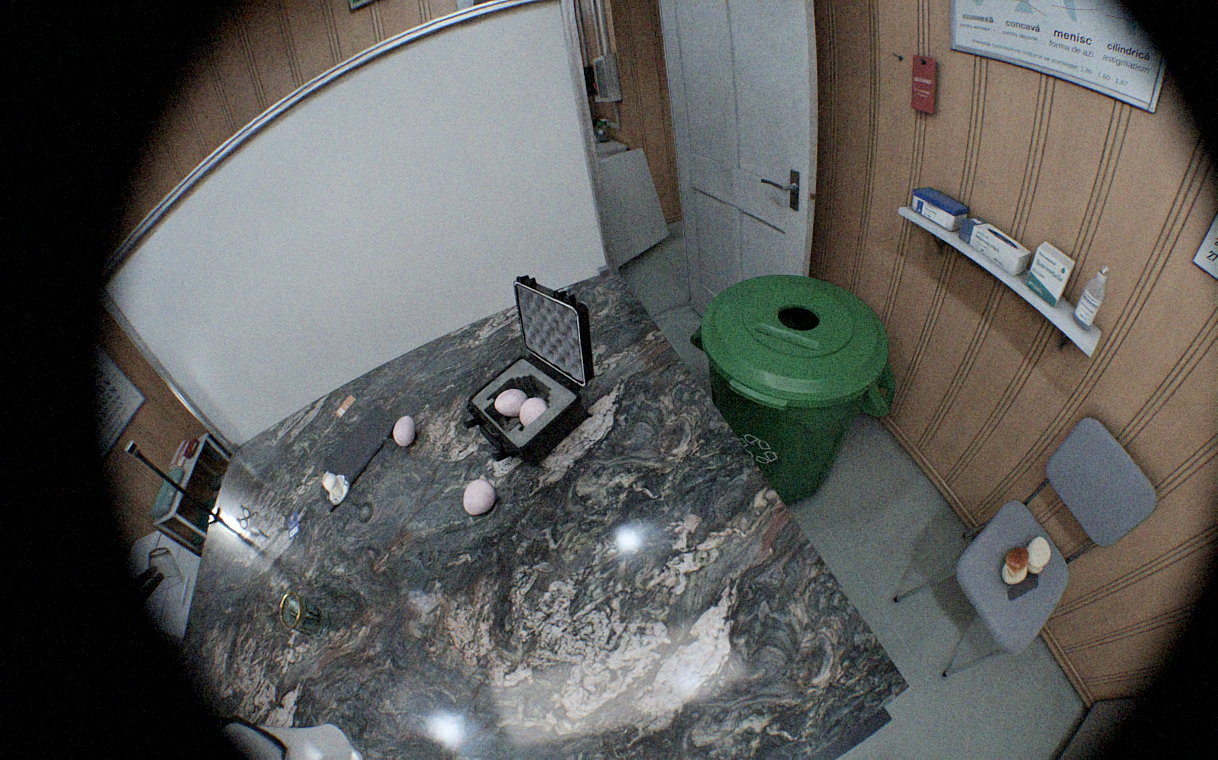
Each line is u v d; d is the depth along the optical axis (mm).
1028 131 536
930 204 900
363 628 435
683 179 1836
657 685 418
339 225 704
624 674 433
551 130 857
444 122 705
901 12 661
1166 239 268
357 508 641
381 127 618
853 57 965
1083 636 514
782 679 403
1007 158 648
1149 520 363
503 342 1014
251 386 738
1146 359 389
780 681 401
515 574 558
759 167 1330
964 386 1136
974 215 862
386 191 733
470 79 662
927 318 1239
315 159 553
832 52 1035
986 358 1002
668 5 1150
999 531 776
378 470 721
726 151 1431
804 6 701
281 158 483
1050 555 646
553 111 823
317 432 822
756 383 994
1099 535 501
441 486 691
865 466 1531
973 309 1004
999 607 612
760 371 992
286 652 334
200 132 460
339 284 796
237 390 702
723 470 683
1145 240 325
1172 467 309
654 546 591
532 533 617
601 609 514
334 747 208
